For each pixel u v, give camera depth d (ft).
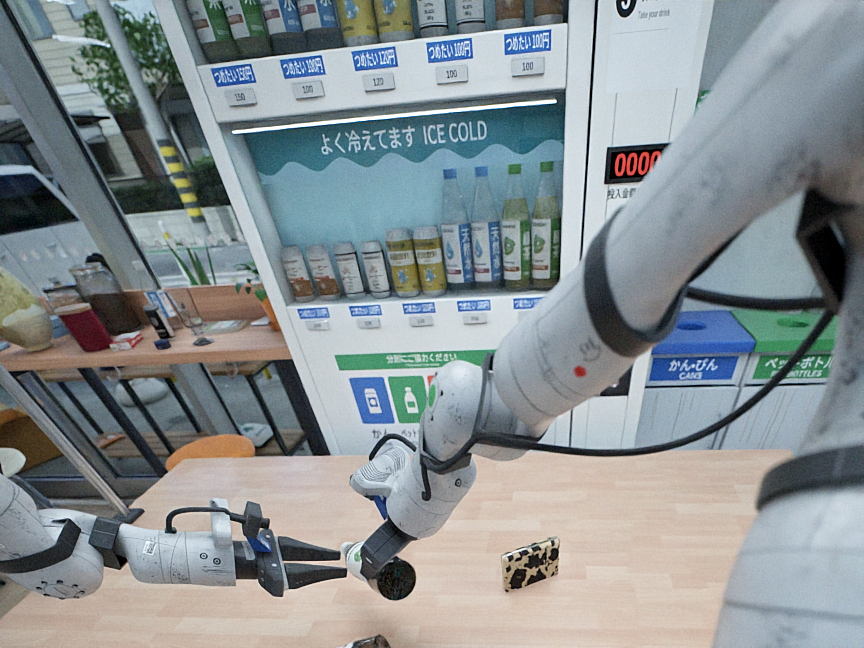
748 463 3.648
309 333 3.604
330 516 3.459
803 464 0.525
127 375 7.203
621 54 2.356
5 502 1.275
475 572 2.914
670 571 2.816
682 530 3.093
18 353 5.036
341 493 3.683
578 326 0.798
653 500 3.360
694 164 0.552
